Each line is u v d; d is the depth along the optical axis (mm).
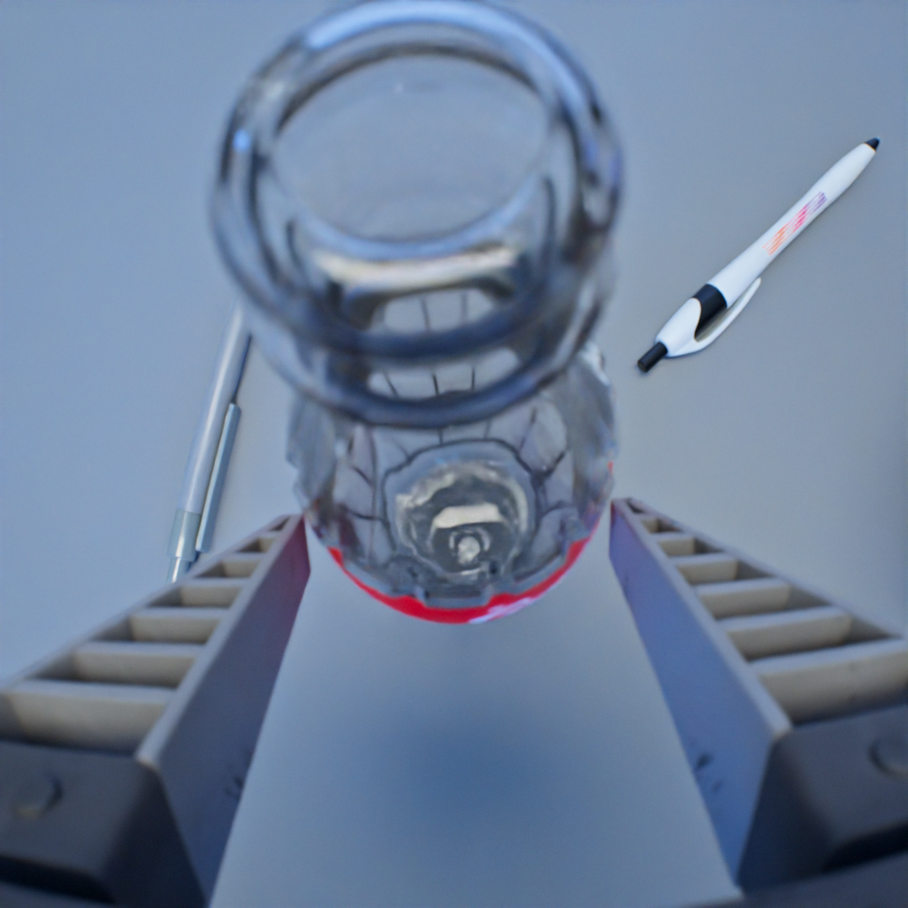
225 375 205
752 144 224
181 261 223
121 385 215
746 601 75
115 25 248
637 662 194
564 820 187
